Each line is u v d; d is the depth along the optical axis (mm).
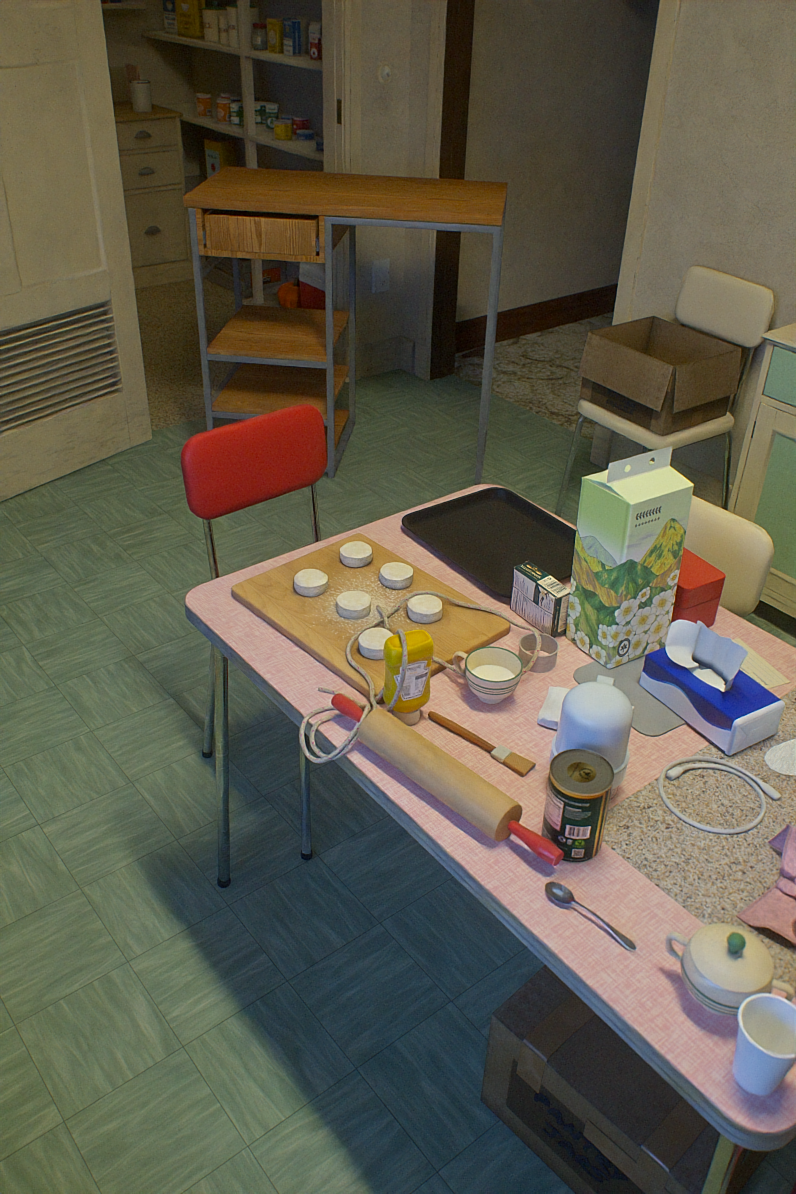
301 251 3325
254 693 2712
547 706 1506
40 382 3508
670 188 3296
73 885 2158
